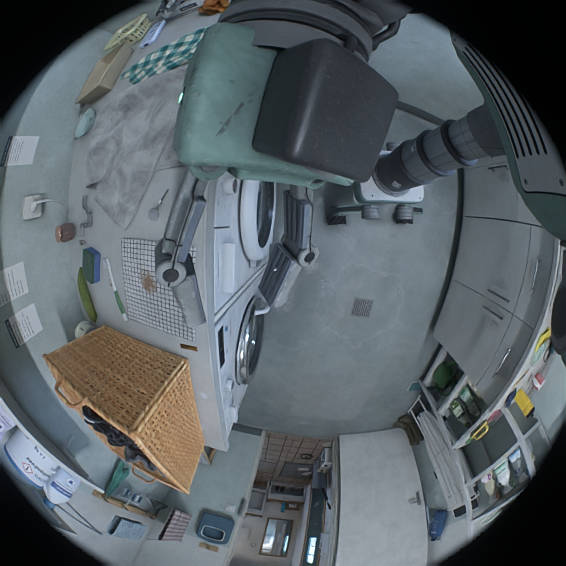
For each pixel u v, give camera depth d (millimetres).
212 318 436
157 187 325
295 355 1480
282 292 133
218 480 1261
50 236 358
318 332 1378
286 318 1382
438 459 812
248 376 813
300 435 1886
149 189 329
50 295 393
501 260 514
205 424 581
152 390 336
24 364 246
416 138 318
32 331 306
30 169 173
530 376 271
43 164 218
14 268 222
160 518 677
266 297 143
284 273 123
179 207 69
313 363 1481
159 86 204
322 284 1255
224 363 605
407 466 1128
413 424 1437
